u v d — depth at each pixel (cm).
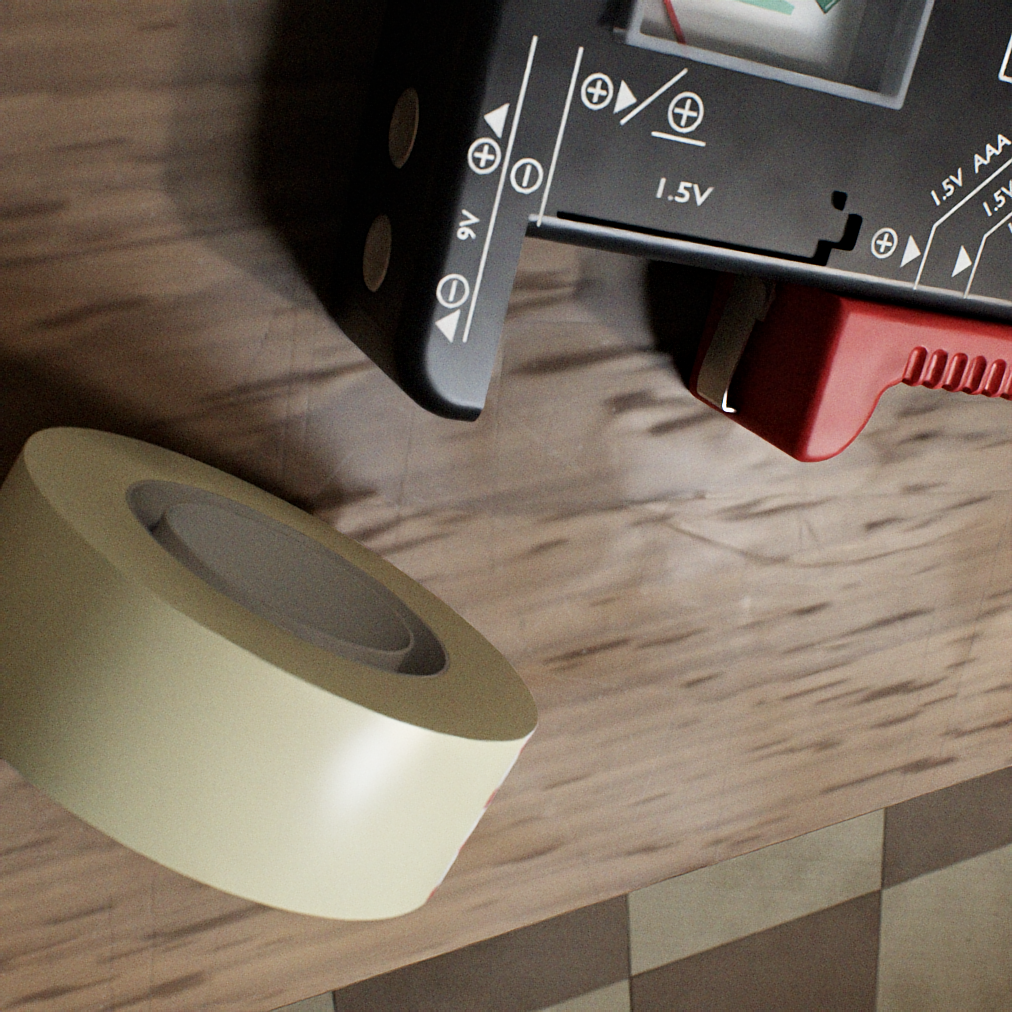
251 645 12.4
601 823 21.4
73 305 16.0
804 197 16.2
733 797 22.2
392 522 18.4
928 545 21.9
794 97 15.6
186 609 12.4
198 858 12.6
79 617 12.5
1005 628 23.1
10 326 15.8
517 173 14.7
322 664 13.0
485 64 14.2
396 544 18.5
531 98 14.5
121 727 12.4
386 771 12.9
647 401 19.2
